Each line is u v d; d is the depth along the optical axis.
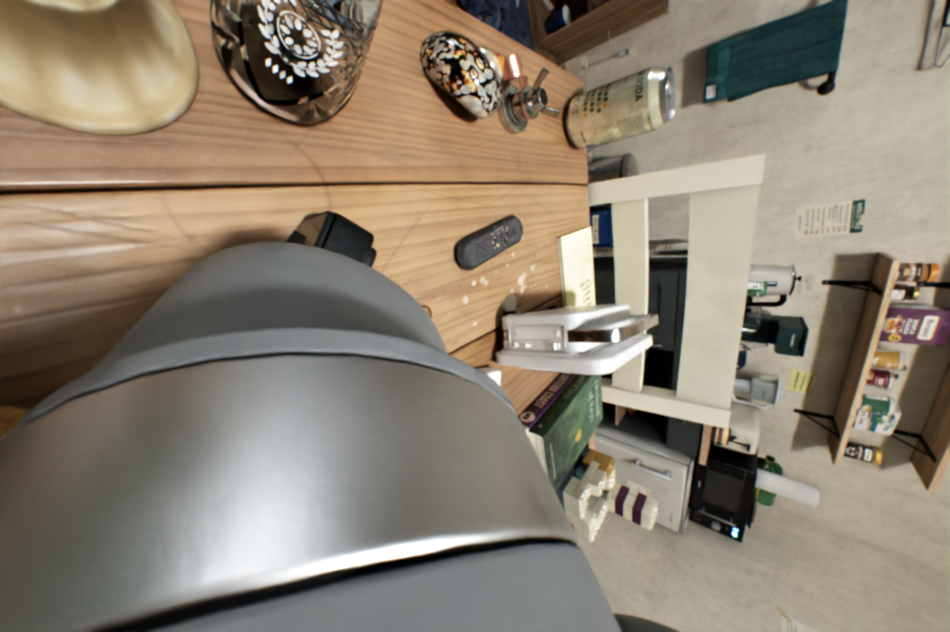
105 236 0.121
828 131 1.173
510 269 0.336
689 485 1.515
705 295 0.442
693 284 0.449
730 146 1.397
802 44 1.077
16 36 0.084
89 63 0.096
